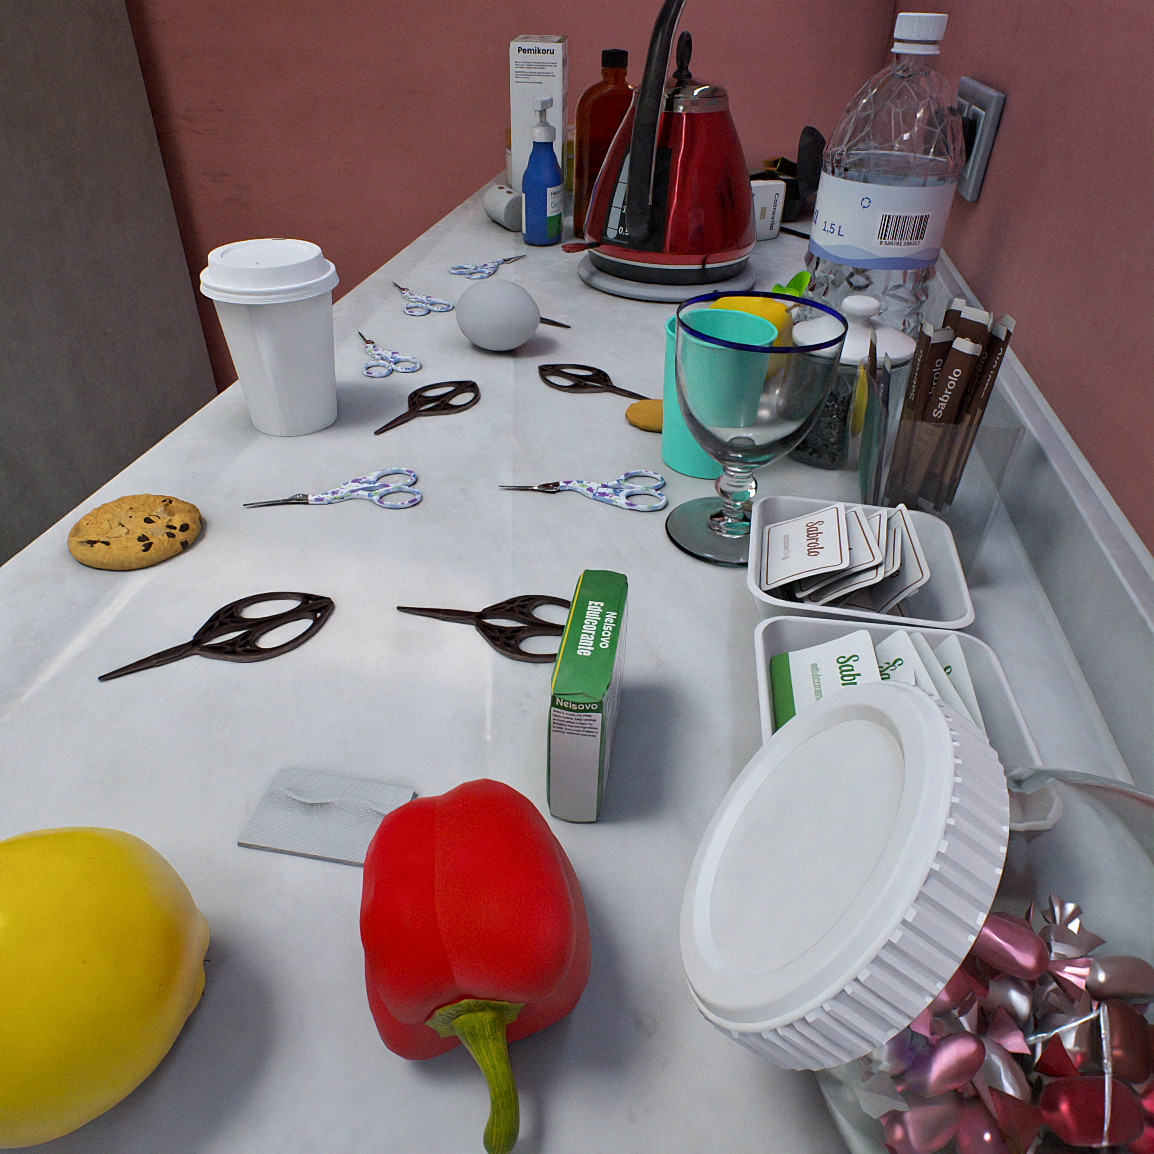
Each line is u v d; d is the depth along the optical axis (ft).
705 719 1.347
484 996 0.803
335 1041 0.933
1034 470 1.741
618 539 1.766
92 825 1.158
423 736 1.304
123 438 5.204
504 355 2.586
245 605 1.552
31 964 0.730
